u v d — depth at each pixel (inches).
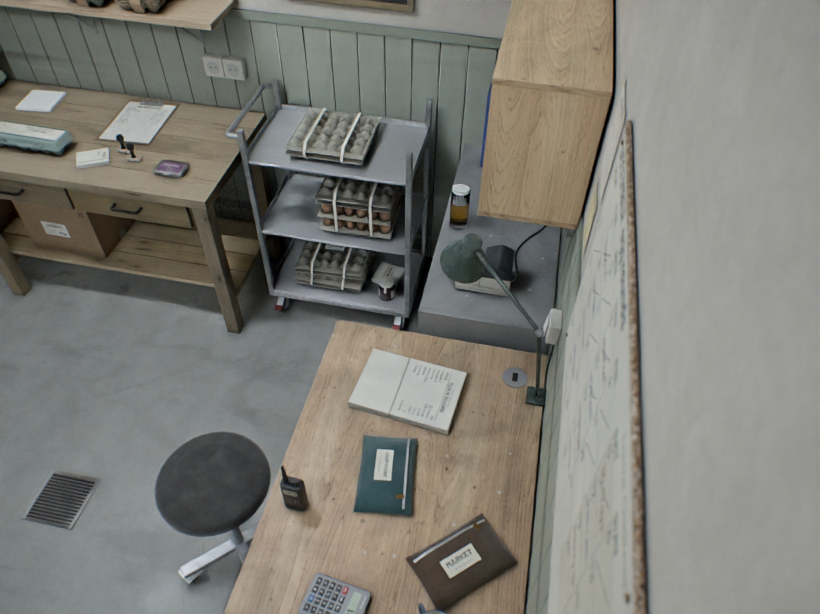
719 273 22.11
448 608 60.58
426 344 81.84
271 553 63.66
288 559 63.30
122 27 106.08
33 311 122.36
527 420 74.62
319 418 74.16
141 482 99.54
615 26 67.91
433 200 118.82
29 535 93.62
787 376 15.84
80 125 108.17
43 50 112.28
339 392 76.63
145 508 96.75
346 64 102.92
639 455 27.91
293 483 63.77
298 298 119.61
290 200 115.00
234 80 109.06
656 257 31.85
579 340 51.81
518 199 68.11
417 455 71.26
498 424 74.17
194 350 116.98
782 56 19.62
